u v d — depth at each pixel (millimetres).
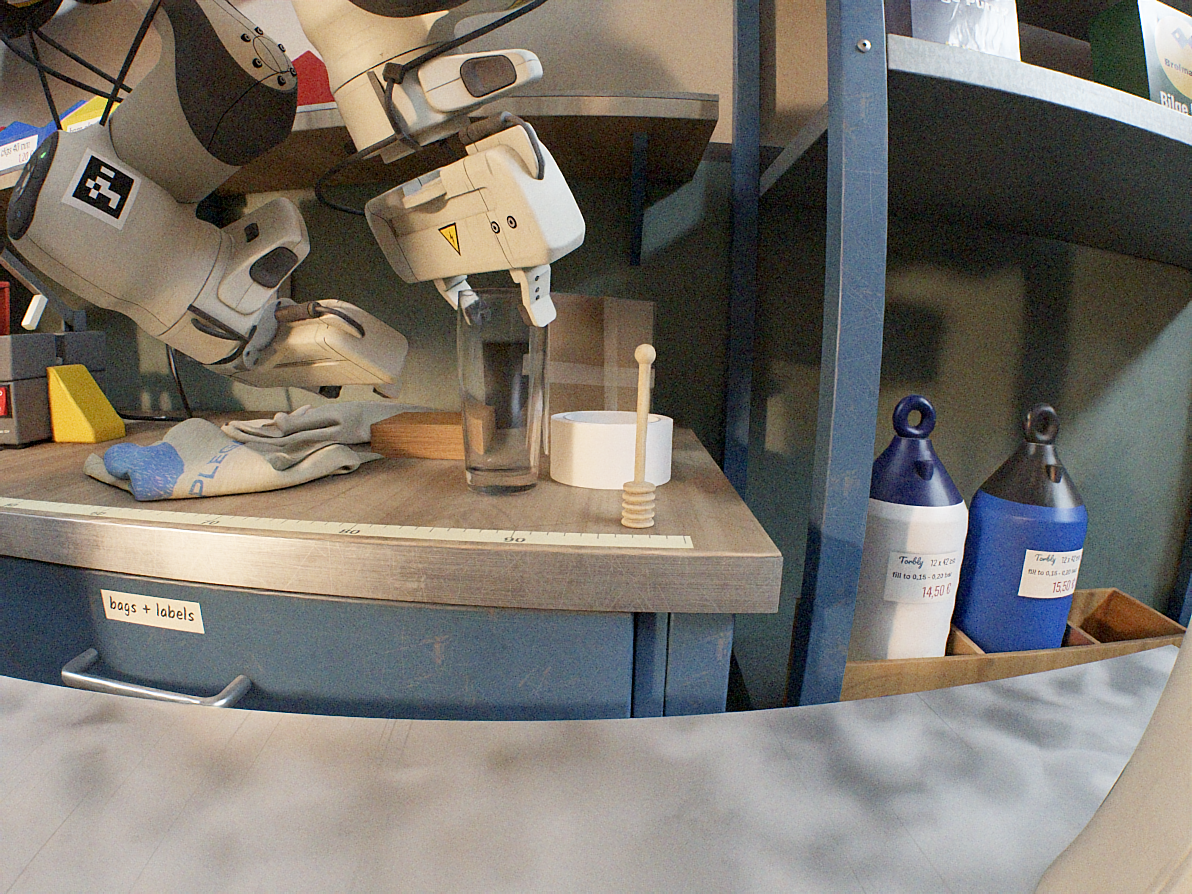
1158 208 581
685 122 617
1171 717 118
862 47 380
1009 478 546
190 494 402
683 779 229
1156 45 421
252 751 222
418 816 200
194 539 345
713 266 893
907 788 217
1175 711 117
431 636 363
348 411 636
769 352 916
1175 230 654
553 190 344
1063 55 813
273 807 193
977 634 560
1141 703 254
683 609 351
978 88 390
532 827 200
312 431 612
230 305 372
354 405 653
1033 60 818
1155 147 412
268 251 370
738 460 901
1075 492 522
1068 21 749
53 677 377
